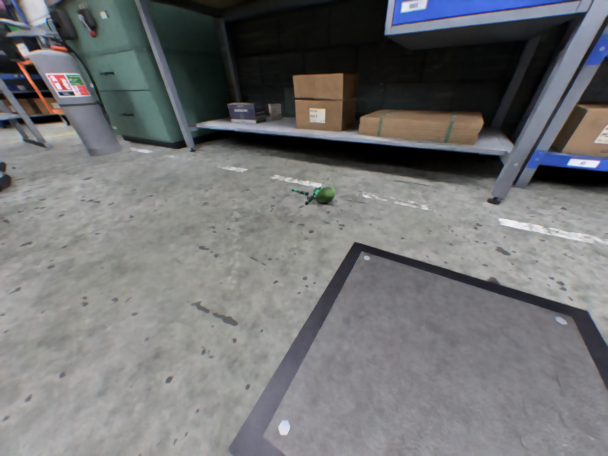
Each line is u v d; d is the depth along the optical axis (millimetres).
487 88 1126
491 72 1090
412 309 457
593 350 380
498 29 688
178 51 1492
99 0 1222
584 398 324
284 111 1765
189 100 1641
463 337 405
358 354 385
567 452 279
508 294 482
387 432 299
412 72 1240
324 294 496
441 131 914
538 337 401
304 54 1469
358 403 326
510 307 455
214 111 1842
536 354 377
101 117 1543
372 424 307
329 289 507
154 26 1344
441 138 925
